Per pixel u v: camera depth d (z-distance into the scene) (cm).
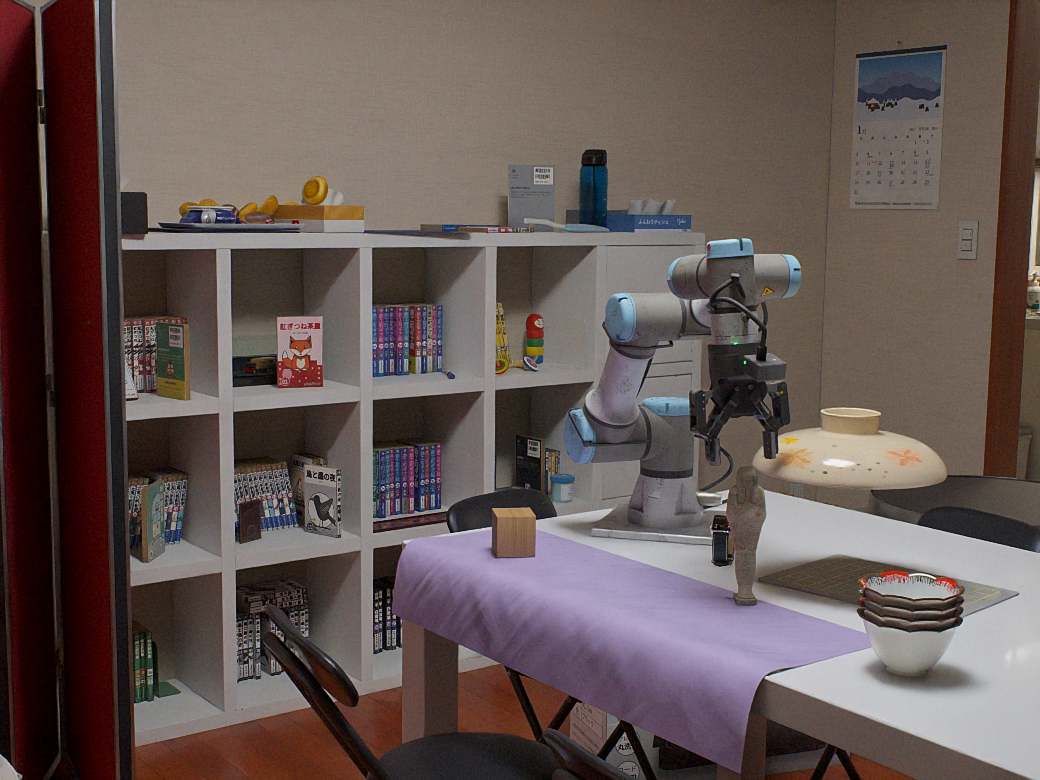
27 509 278.6
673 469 231.0
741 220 459.1
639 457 230.2
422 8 377.7
